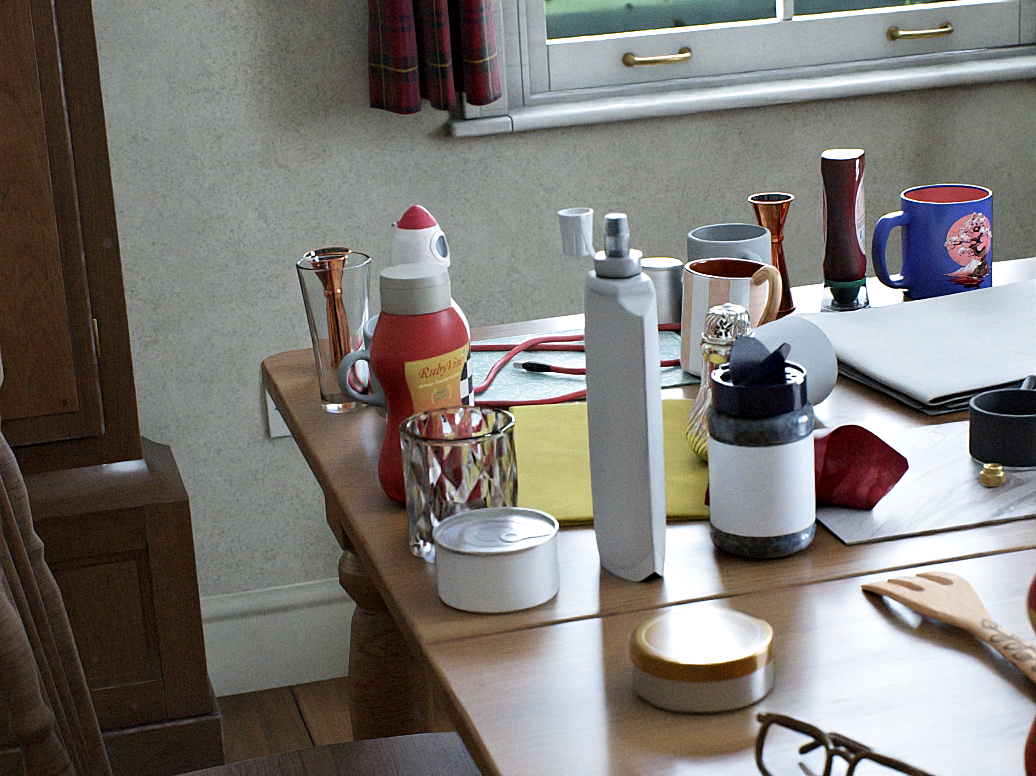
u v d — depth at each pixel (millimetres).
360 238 3081
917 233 2169
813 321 2038
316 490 3164
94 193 2750
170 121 2969
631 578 1528
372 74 2944
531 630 1456
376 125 3043
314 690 3197
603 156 3140
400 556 1599
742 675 1315
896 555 1546
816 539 1584
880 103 3227
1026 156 3311
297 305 3083
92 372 2799
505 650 1427
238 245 3039
